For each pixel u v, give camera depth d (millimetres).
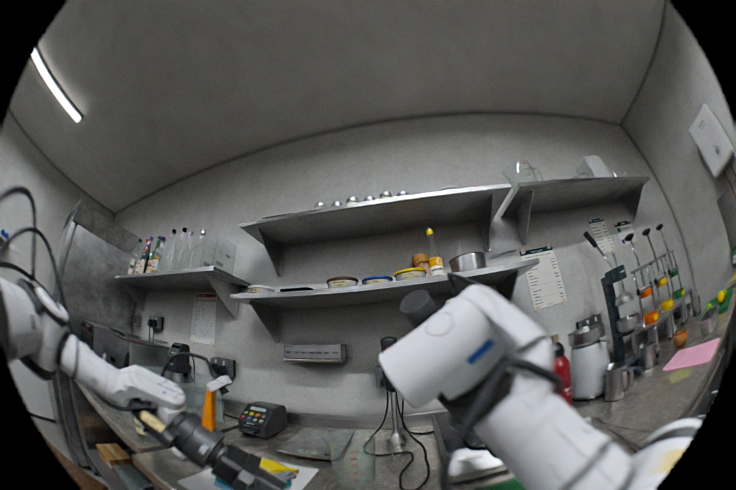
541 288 841
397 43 946
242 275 1120
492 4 666
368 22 831
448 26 834
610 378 346
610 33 487
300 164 1391
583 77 908
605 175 796
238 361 921
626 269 744
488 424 111
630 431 130
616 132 1133
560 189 806
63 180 941
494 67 1030
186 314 1073
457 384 165
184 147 1357
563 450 64
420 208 907
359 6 747
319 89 1182
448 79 1145
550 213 979
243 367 905
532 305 823
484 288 191
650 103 668
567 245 892
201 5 536
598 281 776
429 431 626
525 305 831
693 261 470
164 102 968
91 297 762
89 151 954
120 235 1114
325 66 1049
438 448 483
